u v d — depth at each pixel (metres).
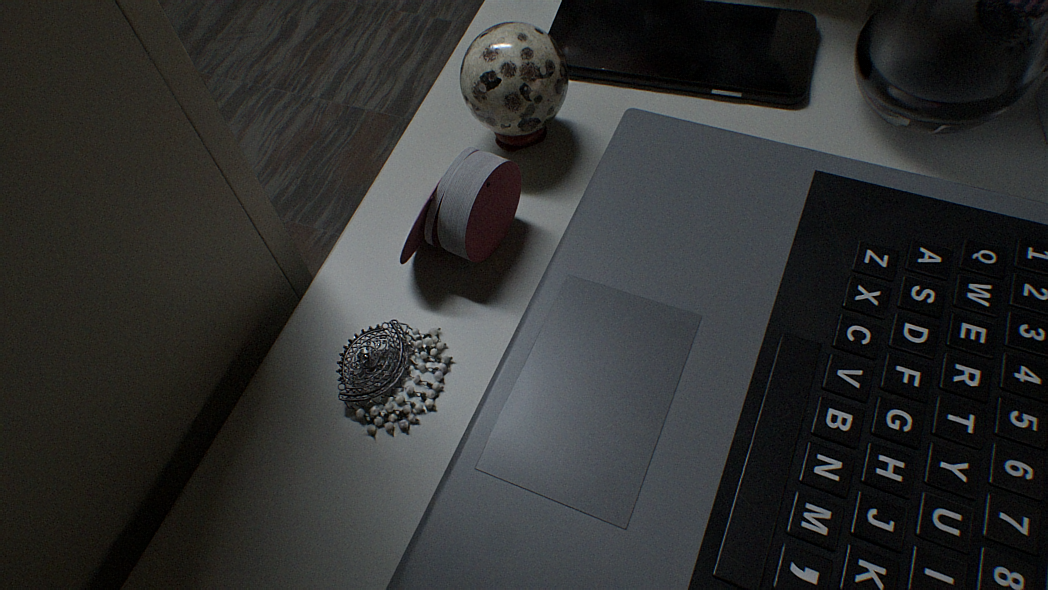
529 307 0.332
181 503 0.311
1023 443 0.280
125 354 0.290
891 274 0.323
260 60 1.593
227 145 0.318
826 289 0.323
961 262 0.324
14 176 0.228
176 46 0.278
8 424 0.249
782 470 0.281
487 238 0.354
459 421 0.321
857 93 0.407
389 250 0.375
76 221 0.253
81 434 0.280
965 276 0.320
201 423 0.346
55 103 0.234
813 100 0.407
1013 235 0.331
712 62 0.417
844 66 0.419
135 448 0.309
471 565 0.272
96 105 0.248
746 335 0.315
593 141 0.404
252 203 0.344
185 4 1.721
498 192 0.344
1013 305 0.311
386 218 0.386
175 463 0.336
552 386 0.308
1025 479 0.272
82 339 0.268
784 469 0.281
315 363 0.342
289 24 1.652
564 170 0.394
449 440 0.317
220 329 0.341
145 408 0.308
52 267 0.249
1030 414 0.285
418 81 1.518
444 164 0.404
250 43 1.626
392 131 1.446
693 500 0.279
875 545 0.265
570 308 0.328
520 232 0.374
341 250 0.377
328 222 1.334
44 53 0.227
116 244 0.271
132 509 0.317
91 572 0.304
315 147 1.439
